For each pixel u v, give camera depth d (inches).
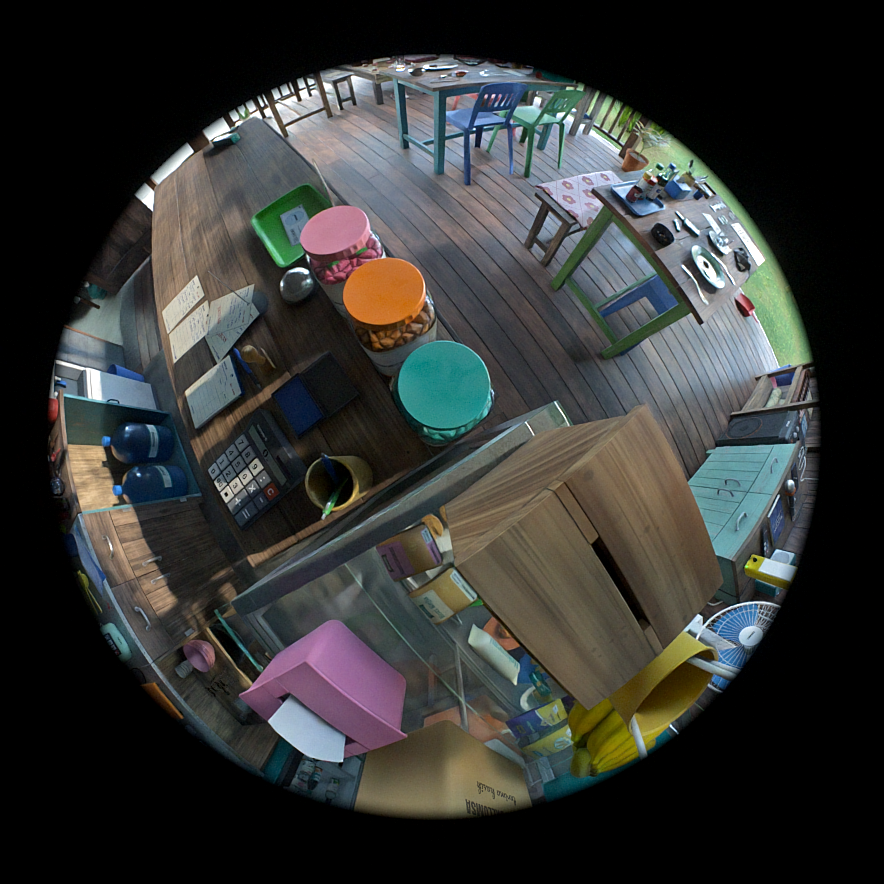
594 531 4.30
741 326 56.44
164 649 23.10
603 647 4.13
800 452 25.54
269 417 17.29
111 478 40.05
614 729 6.19
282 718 5.32
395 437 18.01
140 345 56.28
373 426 18.05
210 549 46.40
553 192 39.63
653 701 5.25
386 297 11.02
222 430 18.05
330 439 18.01
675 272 26.45
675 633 4.11
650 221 27.04
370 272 11.11
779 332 56.70
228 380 17.85
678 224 26.64
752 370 55.47
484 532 4.82
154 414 49.55
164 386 55.27
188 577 36.93
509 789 6.22
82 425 31.06
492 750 8.57
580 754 6.09
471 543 4.75
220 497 17.74
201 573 40.45
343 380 18.12
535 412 10.70
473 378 10.79
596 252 57.21
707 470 47.23
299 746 4.66
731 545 27.66
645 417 4.42
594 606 4.20
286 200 19.15
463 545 4.90
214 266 19.06
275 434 16.59
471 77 30.24
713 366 55.40
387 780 6.10
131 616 21.35
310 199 19.26
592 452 4.51
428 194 58.30
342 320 18.53
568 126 62.01
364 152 59.97
